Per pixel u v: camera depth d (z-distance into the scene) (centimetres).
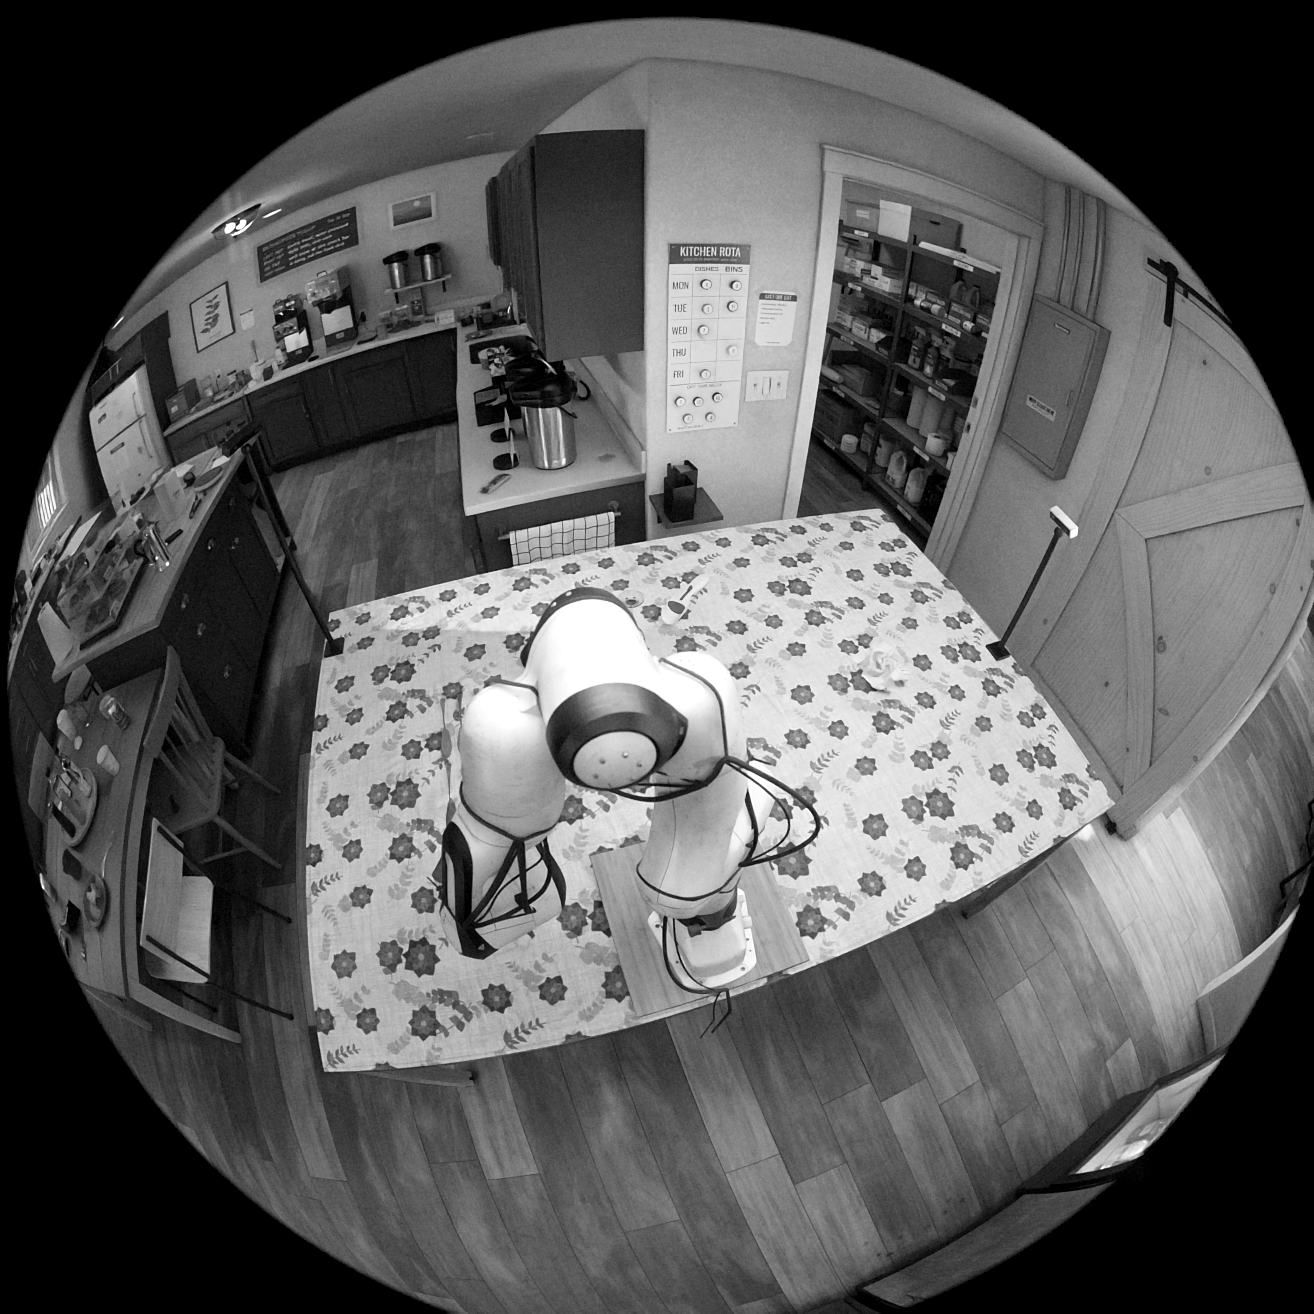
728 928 89.5
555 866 75.8
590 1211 115.8
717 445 191.6
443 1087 140.0
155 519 195.6
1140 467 150.6
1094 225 109.6
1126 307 122.8
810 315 160.2
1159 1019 136.1
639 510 206.5
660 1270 100.2
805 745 127.0
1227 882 169.9
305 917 172.6
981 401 214.3
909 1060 148.1
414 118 105.1
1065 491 196.1
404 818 112.2
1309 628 333.2
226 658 207.1
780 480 211.8
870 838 111.9
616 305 145.0
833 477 375.7
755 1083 146.6
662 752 46.5
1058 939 170.4
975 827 112.8
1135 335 126.4
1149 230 77.7
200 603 186.4
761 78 86.9
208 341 306.9
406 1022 84.4
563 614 52.8
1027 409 191.1
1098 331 137.4
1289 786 198.8
